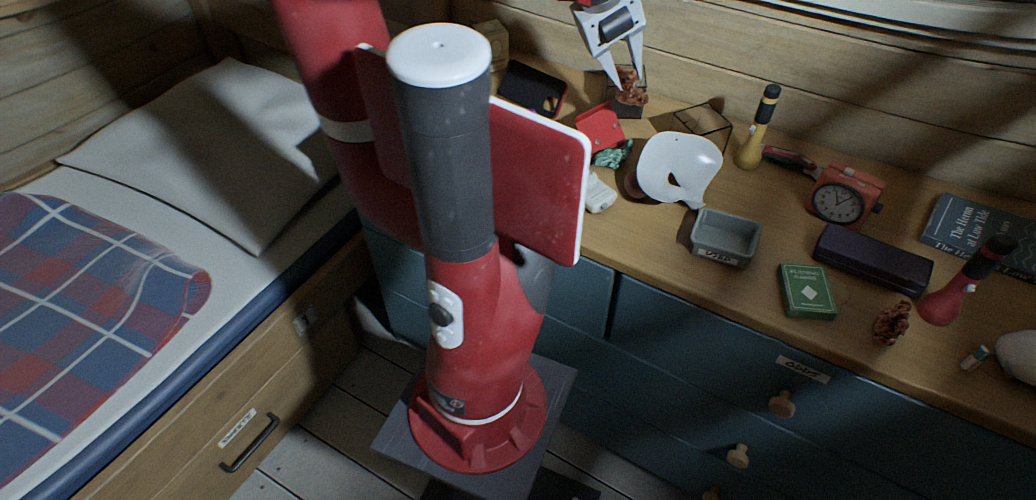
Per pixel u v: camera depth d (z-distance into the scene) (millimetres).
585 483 1522
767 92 1037
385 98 590
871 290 962
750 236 1023
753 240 994
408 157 539
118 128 1581
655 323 1064
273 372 1424
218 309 1359
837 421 987
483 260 629
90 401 1203
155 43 1858
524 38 1403
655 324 1066
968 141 1071
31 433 1163
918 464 957
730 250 964
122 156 1541
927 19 947
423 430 904
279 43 1809
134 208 1566
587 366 1284
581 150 489
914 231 1043
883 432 949
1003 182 1089
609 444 1473
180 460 1274
